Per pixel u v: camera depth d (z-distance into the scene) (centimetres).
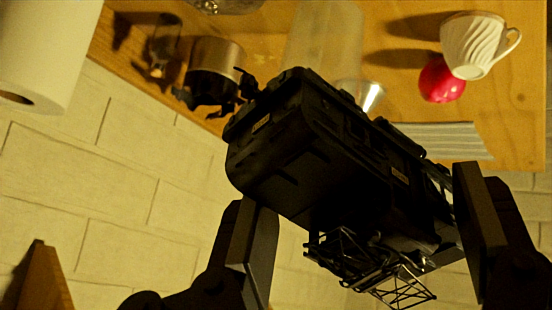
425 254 14.2
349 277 14.0
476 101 87.8
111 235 82.9
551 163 166.2
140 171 88.8
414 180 15.4
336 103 14.0
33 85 51.1
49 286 66.2
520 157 111.8
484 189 13.4
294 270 144.2
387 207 13.5
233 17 74.8
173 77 92.4
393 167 14.5
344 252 14.2
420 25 67.8
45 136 71.7
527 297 10.3
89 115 78.1
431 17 65.5
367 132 14.4
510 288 10.6
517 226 12.6
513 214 13.0
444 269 169.5
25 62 50.8
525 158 111.9
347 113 14.2
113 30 79.5
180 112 95.3
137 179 87.8
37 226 70.7
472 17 62.1
